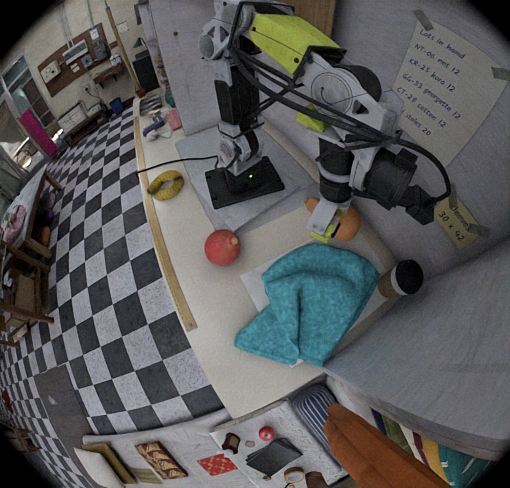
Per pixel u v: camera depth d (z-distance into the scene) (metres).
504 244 0.121
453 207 0.210
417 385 0.099
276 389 0.295
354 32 0.169
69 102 1.563
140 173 0.516
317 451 0.607
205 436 0.695
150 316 1.063
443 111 0.147
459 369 0.073
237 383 0.300
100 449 0.441
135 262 1.212
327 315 0.331
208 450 0.649
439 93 0.134
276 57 0.134
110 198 1.472
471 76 0.069
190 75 0.404
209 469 0.576
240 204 0.441
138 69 0.753
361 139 0.134
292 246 0.413
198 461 0.600
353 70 0.106
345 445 0.078
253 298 0.368
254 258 0.402
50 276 1.129
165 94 0.745
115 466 0.395
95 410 0.708
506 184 0.102
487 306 0.094
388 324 0.279
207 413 0.827
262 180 0.460
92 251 1.245
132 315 1.058
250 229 0.430
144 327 1.031
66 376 0.772
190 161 0.527
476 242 0.185
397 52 0.143
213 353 0.323
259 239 0.420
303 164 0.517
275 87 0.464
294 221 0.438
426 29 0.070
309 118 0.174
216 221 0.438
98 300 1.082
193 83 0.433
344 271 0.372
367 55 0.190
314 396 0.690
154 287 1.143
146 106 0.717
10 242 0.730
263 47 0.131
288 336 0.300
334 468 0.533
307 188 0.479
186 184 0.489
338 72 0.107
